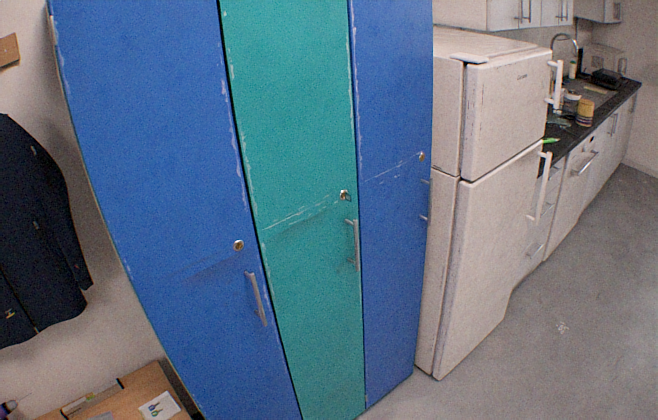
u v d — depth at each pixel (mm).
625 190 3084
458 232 1327
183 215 766
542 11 1753
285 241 966
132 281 737
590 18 2615
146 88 626
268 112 806
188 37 638
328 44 832
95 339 1248
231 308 933
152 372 1382
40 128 913
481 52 1165
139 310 1340
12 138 788
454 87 1116
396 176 1144
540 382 1682
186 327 865
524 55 1173
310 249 1031
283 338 1094
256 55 738
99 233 1149
